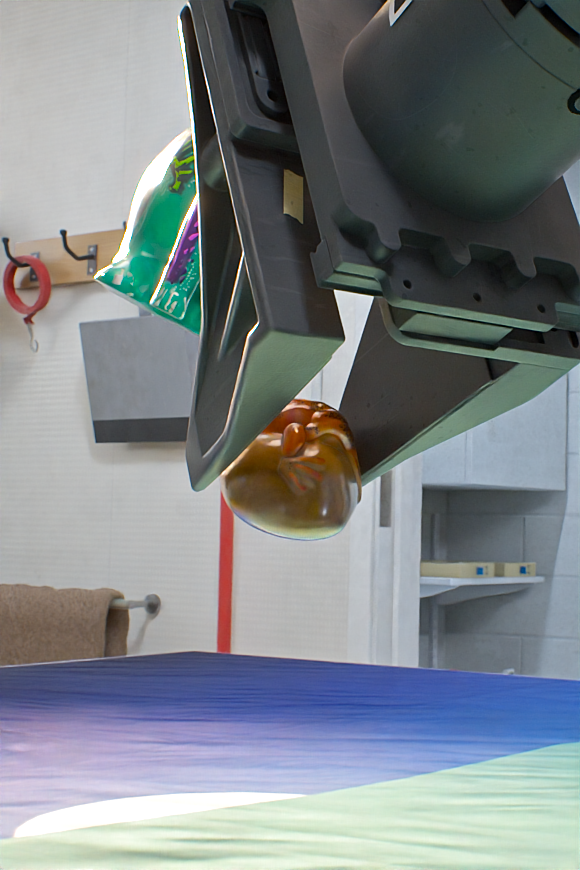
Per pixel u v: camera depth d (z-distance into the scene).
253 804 0.571
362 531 2.309
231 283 0.371
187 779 0.625
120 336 2.554
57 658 2.535
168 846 0.493
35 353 2.767
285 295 0.327
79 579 2.657
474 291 0.338
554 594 4.815
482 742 0.755
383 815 0.554
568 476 4.821
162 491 2.564
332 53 0.341
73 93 2.766
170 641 2.526
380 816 0.552
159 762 0.670
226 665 1.157
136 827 0.523
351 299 2.372
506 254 0.344
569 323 0.365
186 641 2.507
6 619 2.609
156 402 2.532
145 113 2.658
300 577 2.384
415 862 0.476
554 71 0.304
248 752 0.705
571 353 0.367
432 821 0.545
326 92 0.332
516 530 4.912
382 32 0.327
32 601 2.586
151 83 2.656
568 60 0.302
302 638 2.372
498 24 0.302
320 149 0.326
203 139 0.363
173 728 0.785
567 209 0.366
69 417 2.704
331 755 0.701
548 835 0.523
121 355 2.559
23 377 2.780
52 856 0.474
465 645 4.985
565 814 0.563
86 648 2.503
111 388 2.585
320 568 2.363
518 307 0.344
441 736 0.774
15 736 0.743
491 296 0.340
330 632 2.343
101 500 2.643
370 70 0.329
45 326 2.758
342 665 1.178
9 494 2.776
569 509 4.810
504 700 0.950
